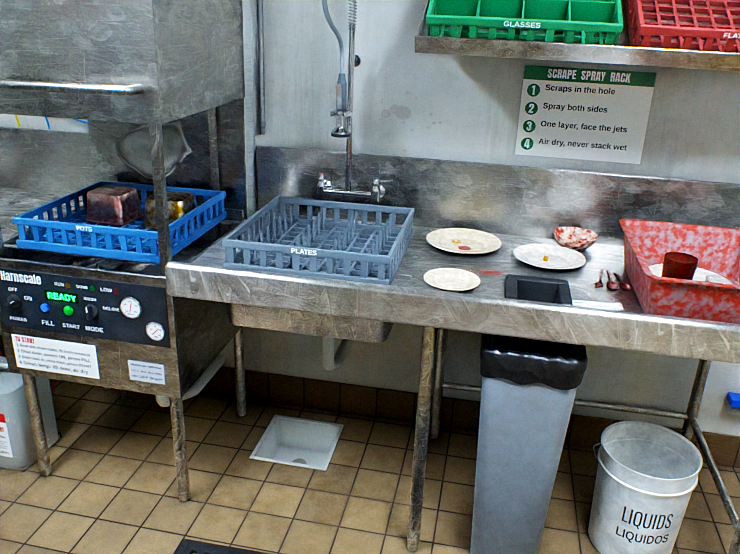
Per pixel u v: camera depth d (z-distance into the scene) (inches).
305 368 111.24
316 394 112.12
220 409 111.87
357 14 89.35
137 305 78.93
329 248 77.48
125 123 97.15
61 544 82.85
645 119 86.96
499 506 78.72
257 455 102.63
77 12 67.27
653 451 87.64
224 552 82.28
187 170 97.94
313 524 87.96
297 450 110.36
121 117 70.50
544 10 71.35
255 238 79.08
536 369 70.05
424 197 95.33
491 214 94.33
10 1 68.22
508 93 89.27
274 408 112.77
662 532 79.98
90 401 112.49
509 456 75.60
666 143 87.65
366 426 108.96
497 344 90.67
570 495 95.06
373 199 93.68
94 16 67.08
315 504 91.51
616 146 88.89
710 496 95.75
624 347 66.44
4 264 81.04
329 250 74.85
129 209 92.00
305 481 95.85
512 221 94.10
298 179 98.03
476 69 88.96
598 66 85.83
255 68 94.67
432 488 95.47
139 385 83.70
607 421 103.46
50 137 103.44
